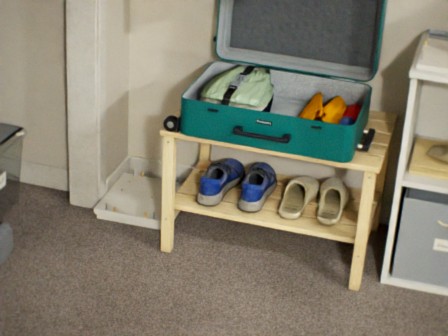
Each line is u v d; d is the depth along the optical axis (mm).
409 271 3039
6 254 3040
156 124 3536
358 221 2911
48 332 2742
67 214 3372
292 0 3136
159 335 2760
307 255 3203
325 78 3102
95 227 3301
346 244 3280
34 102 3417
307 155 2834
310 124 2788
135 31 3398
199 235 3288
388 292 3020
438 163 2964
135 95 3510
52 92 3376
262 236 3302
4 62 3383
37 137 3478
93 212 3395
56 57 3309
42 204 3428
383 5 2976
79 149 3324
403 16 3082
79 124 3279
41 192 3509
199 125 2900
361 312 2913
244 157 3485
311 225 3055
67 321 2797
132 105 3532
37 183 3553
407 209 2946
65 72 3324
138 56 3437
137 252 3167
